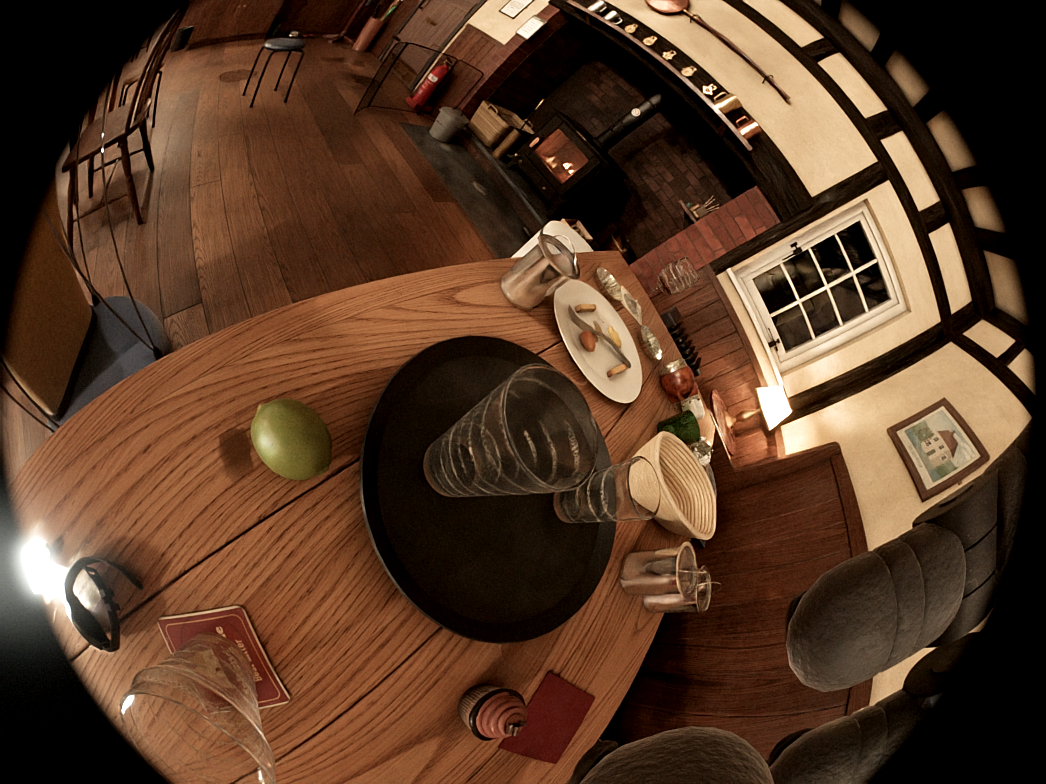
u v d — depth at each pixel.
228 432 0.196
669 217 2.136
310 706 0.144
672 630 0.856
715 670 0.599
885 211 0.676
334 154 1.243
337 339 0.292
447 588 0.271
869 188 0.686
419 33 1.605
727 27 0.627
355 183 1.283
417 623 0.243
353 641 0.200
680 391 0.713
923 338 0.745
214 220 0.749
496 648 0.277
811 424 1.309
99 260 0.331
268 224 0.923
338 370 0.284
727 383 1.767
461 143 2.104
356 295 0.321
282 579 0.187
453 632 0.239
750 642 0.605
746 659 0.561
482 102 1.844
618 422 0.571
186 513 0.149
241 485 0.192
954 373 0.457
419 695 0.208
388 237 1.317
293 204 1.020
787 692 0.364
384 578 0.243
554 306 0.537
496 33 1.375
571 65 1.744
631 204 2.261
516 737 0.232
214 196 0.749
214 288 0.733
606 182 1.941
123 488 0.108
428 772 0.161
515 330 0.473
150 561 0.108
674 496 0.600
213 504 0.169
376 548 0.230
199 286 0.691
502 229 1.939
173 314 0.609
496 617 0.288
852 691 0.199
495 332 0.444
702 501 0.575
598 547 0.412
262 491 0.203
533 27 1.220
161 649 0.077
